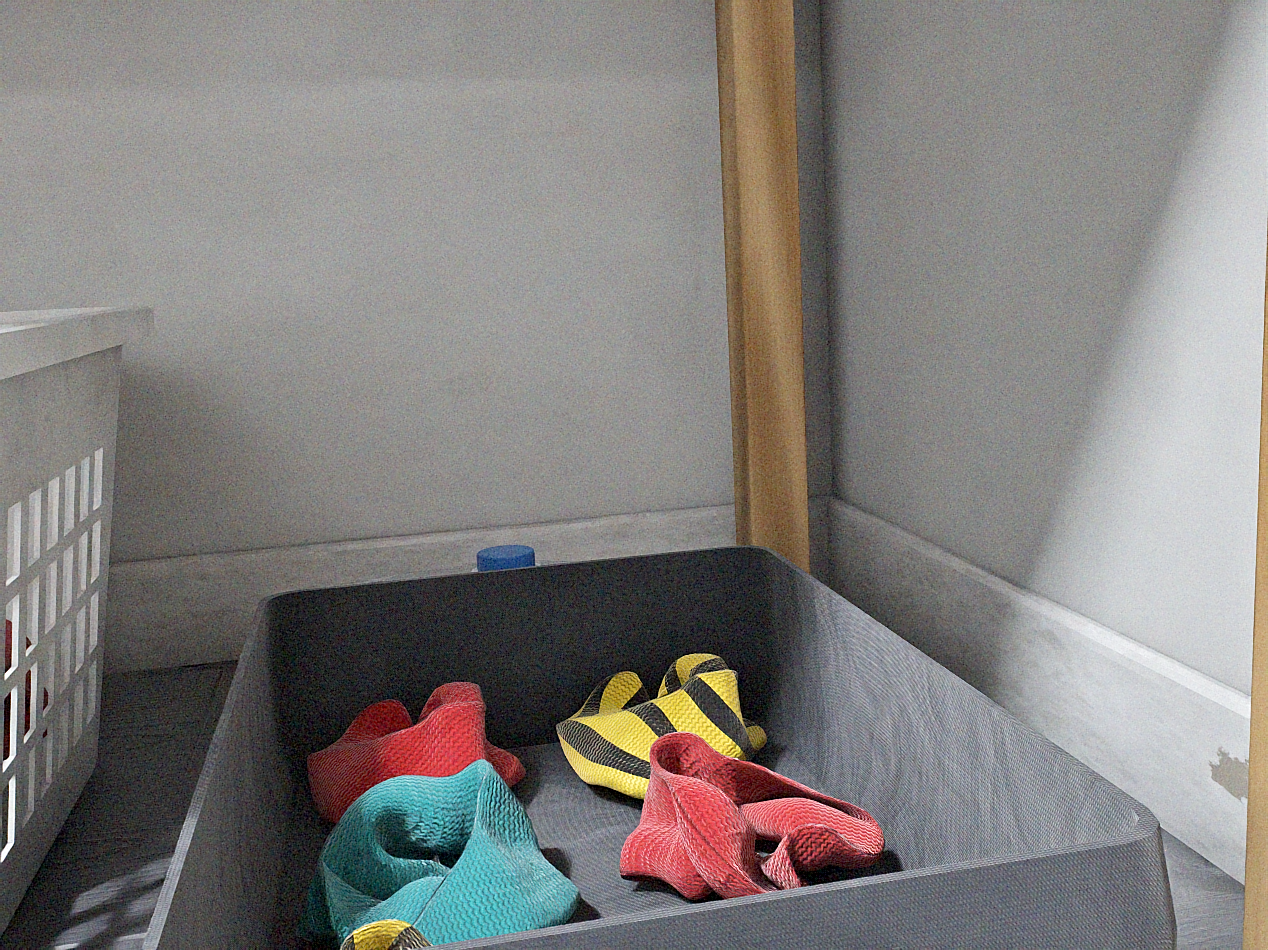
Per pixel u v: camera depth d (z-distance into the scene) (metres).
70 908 0.578
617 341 0.969
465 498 0.965
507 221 0.938
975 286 0.751
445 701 0.661
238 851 0.519
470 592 0.715
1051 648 0.686
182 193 0.888
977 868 0.349
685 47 0.944
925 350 0.828
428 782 0.550
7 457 0.513
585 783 0.675
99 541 0.710
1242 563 0.536
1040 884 0.353
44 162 0.867
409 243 0.926
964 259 0.762
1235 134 0.517
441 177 0.923
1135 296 0.595
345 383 0.932
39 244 0.874
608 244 0.956
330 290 0.919
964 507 0.792
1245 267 0.518
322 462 0.938
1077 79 0.626
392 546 0.952
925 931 0.346
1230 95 0.518
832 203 0.969
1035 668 0.705
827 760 0.655
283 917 0.551
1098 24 0.605
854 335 0.948
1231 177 0.522
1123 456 0.616
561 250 0.949
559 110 0.933
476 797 0.556
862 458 0.954
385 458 0.947
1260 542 0.377
